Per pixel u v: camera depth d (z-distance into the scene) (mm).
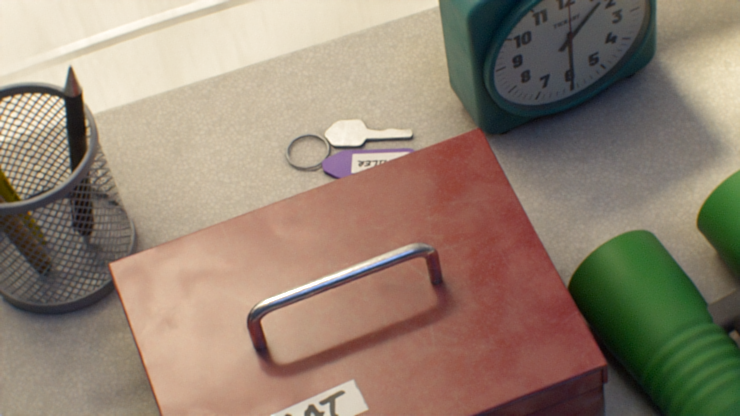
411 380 895
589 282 957
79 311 1039
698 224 991
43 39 1197
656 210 1034
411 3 1272
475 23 991
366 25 1274
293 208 962
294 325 921
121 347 1022
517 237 936
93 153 978
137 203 1078
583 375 890
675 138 1062
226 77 1126
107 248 1023
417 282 927
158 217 1070
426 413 884
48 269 1049
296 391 899
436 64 1113
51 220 1074
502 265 927
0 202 988
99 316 1035
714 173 1045
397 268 933
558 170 1058
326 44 1132
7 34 1184
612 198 1042
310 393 897
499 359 896
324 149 1086
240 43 1251
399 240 943
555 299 912
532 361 894
